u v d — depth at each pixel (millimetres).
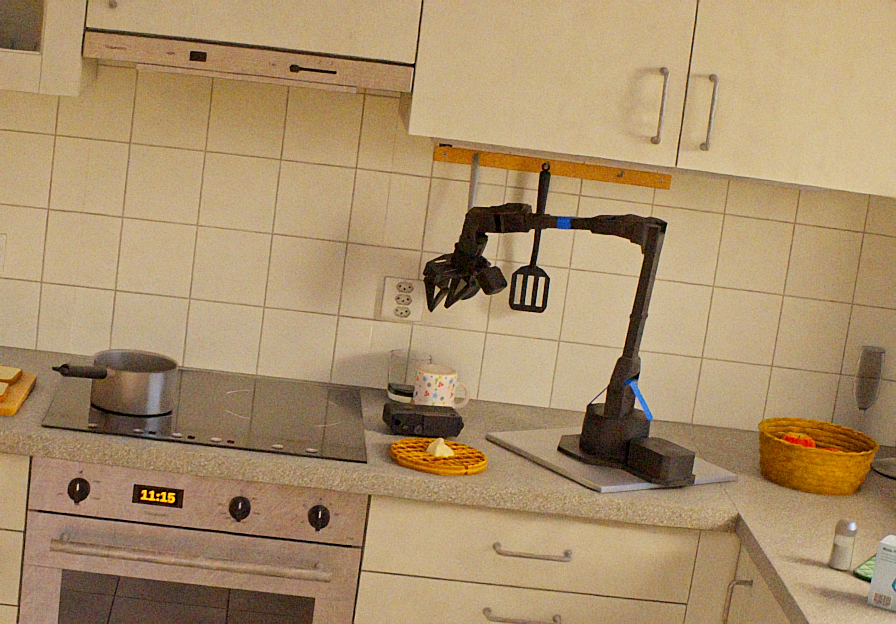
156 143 4147
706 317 4195
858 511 3740
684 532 3688
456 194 4152
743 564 3655
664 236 3809
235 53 3755
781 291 4177
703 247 4161
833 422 4239
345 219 4171
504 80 3755
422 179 4147
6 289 4227
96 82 4121
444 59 3750
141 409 3831
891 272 4160
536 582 3718
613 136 3773
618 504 3658
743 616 3606
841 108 3745
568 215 4155
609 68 3743
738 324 4196
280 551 3719
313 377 4251
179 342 4242
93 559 3733
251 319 4226
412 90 3785
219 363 4250
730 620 3699
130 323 4236
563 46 3737
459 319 4213
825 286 4171
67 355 4237
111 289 4220
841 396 4225
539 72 3750
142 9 3745
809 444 3925
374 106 4116
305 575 3664
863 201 4127
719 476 3832
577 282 4187
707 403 4238
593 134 3773
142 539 3721
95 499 3706
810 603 3201
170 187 4167
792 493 3814
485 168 4138
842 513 3717
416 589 3728
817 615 3147
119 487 3699
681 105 3755
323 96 4114
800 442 3922
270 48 3796
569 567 3710
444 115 3774
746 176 3782
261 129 4134
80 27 3756
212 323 4230
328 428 3892
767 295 4180
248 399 4034
